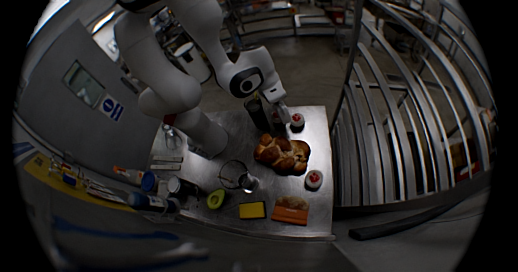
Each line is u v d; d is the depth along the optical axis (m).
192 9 0.236
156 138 0.836
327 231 0.404
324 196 0.465
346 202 0.726
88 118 0.737
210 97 2.191
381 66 1.648
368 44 1.936
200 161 0.667
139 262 0.077
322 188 0.481
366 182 0.476
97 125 0.836
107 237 0.097
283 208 0.479
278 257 0.209
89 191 0.202
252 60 0.399
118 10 3.184
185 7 0.229
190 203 0.581
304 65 2.006
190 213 0.552
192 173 0.648
